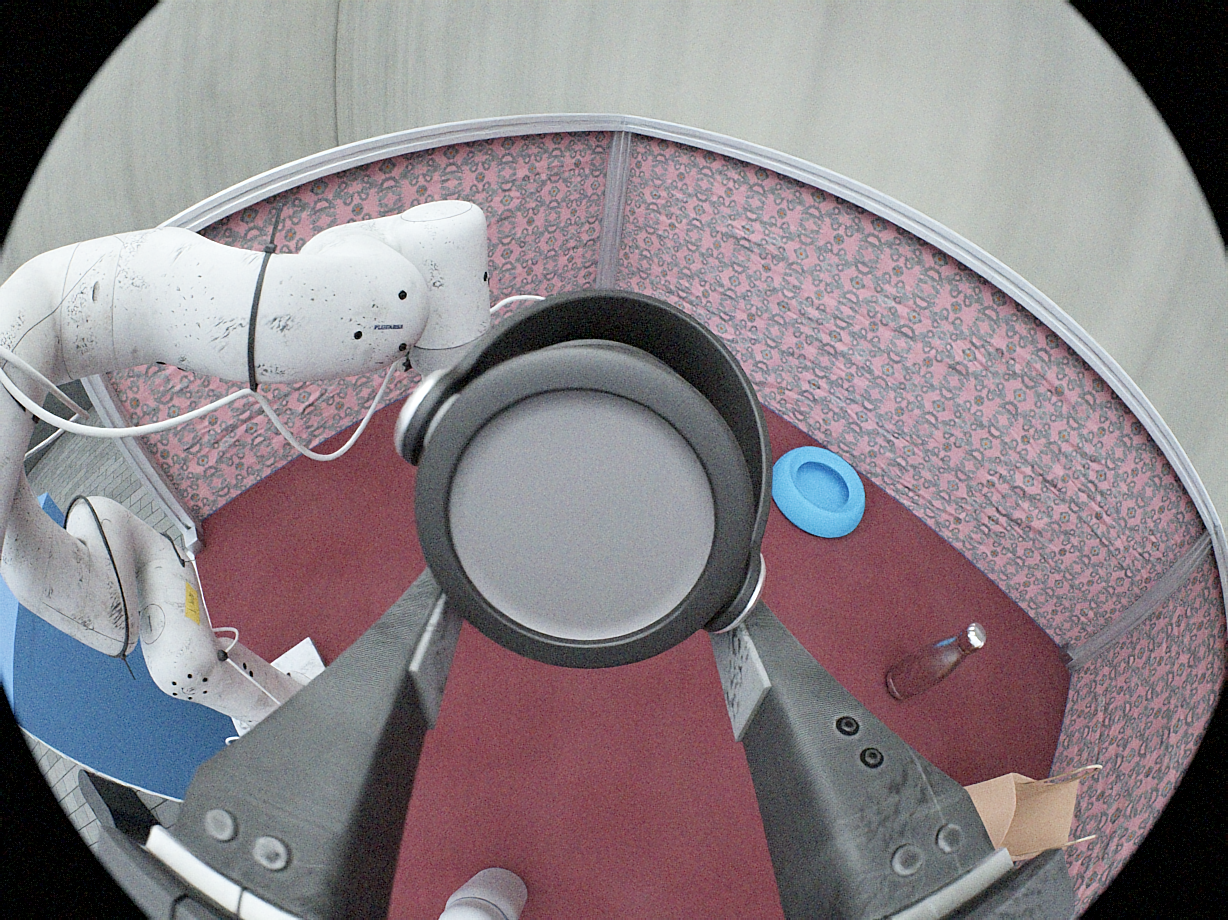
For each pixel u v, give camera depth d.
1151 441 0.336
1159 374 0.316
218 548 0.616
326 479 0.764
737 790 0.490
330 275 0.183
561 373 0.056
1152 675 0.252
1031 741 0.475
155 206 1.516
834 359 0.846
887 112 0.543
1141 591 0.393
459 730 0.516
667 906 0.368
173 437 0.520
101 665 0.363
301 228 0.537
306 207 0.520
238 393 0.177
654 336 0.096
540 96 1.095
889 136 0.574
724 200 0.826
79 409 0.098
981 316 0.565
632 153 0.904
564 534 0.063
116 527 0.210
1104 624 0.494
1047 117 0.286
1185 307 0.197
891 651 0.641
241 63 1.288
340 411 0.822
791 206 0.732
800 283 0.814
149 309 0.127
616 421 0.059
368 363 0.232
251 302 0.157
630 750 0.526
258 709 0.342
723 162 0.772
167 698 0.570
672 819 0.460
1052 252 0.443
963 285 0.565
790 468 0.838
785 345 0.918
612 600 0.065
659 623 0.064
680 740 0.540
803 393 0.945
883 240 0.639
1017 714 0.525
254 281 0.154
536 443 0.060
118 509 0.224
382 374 0.857
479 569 0.065
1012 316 0.516
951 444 0.724
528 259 0.963
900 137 0.559
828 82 0.583
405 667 0.053
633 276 1.125
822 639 0.656
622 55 0.836
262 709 0.349
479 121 0.609
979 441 0.671
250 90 1.549
